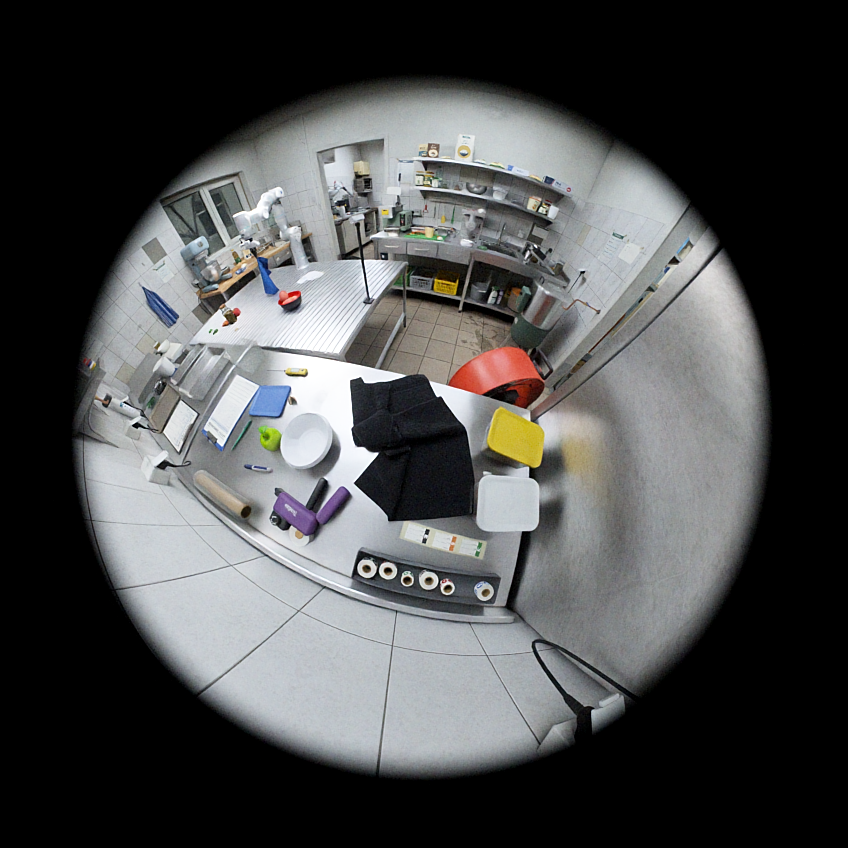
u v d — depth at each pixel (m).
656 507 0.141
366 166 1.956
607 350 0.301
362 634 0.223
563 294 1.076
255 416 0.549
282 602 0.220
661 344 0.159
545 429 0.532
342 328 0.888
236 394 0.576
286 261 1.842
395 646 0.212
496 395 1.107
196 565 0.158
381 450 0.527
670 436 0.143
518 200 1.007
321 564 0.395
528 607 0.309
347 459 0.520
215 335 0.890
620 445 0.243
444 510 0.478
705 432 0.086
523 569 0.404
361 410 0.572
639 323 0.203
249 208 1.045
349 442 0.541
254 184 0.789
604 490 0.256
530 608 0.302
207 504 0.353
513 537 0.456
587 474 0.315
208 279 0.966
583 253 1.038
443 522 0.469
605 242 0.729
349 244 2.819
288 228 0.917
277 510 0.403
